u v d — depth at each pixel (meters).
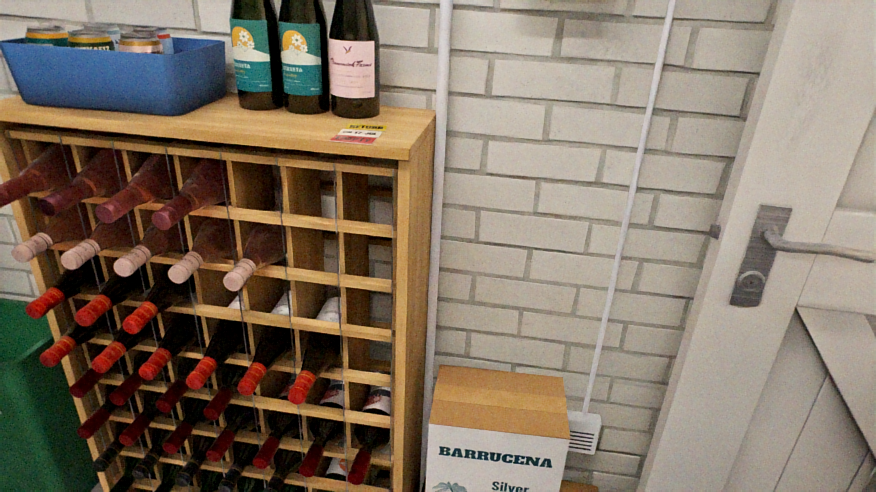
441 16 0.981
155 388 1.207
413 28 1.035
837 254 0.777
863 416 0.957
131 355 1.216
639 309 1.218
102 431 1.319
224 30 1.091
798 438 1.023
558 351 1.296
